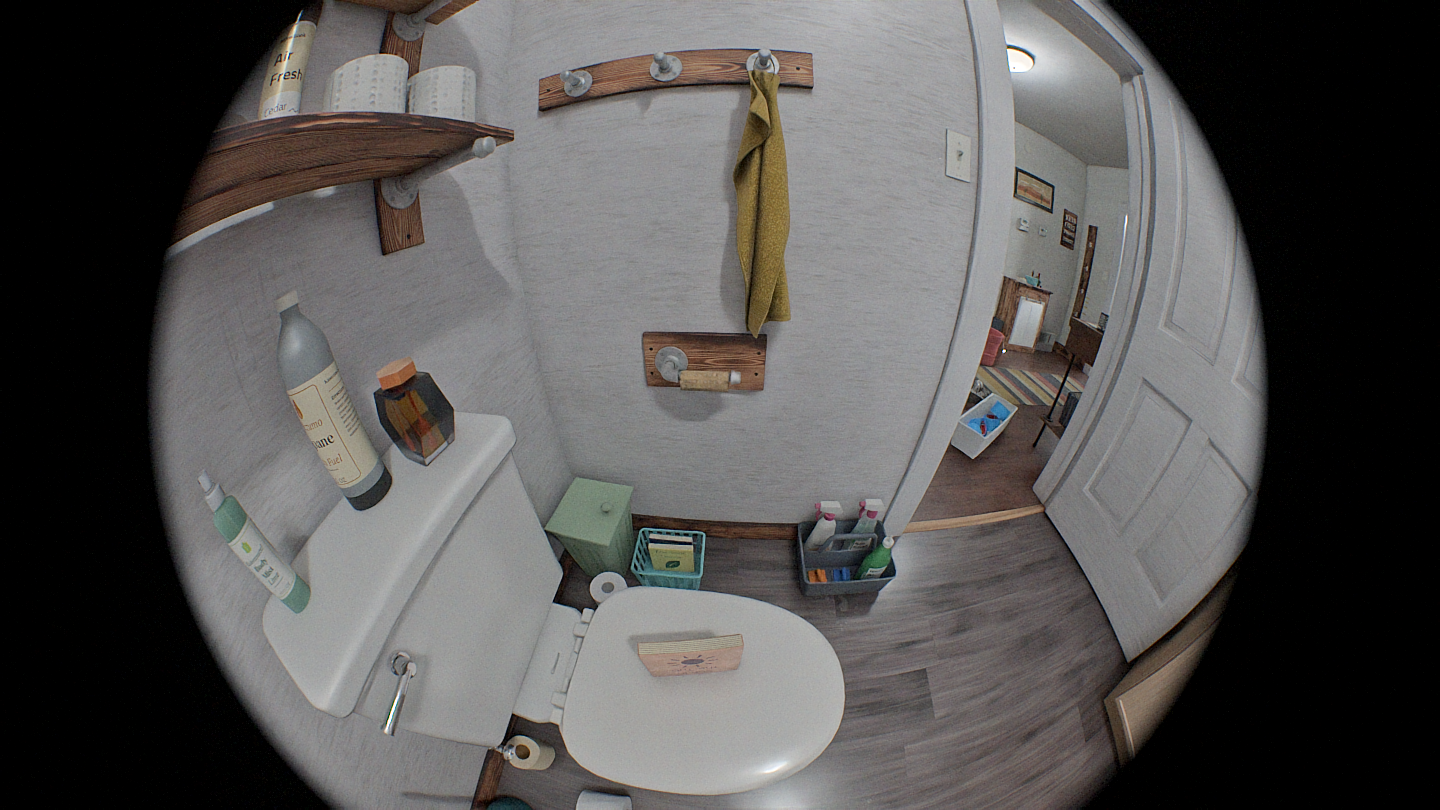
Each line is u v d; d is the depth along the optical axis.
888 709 0.552
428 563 0.248
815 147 0.536
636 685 0.388
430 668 0.209
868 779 0.384
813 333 0.745
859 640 0.759
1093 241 1.884
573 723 0.318
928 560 0.962
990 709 0.435
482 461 0.362
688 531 1.026
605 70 0.458
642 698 0.369
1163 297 0.358
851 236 0.623
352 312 0.291
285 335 0.147
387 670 0.150
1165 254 0.301
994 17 0.222
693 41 0.430
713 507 1.070
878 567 0.849
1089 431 0.809
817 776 0.424
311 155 0.098
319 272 0.219
